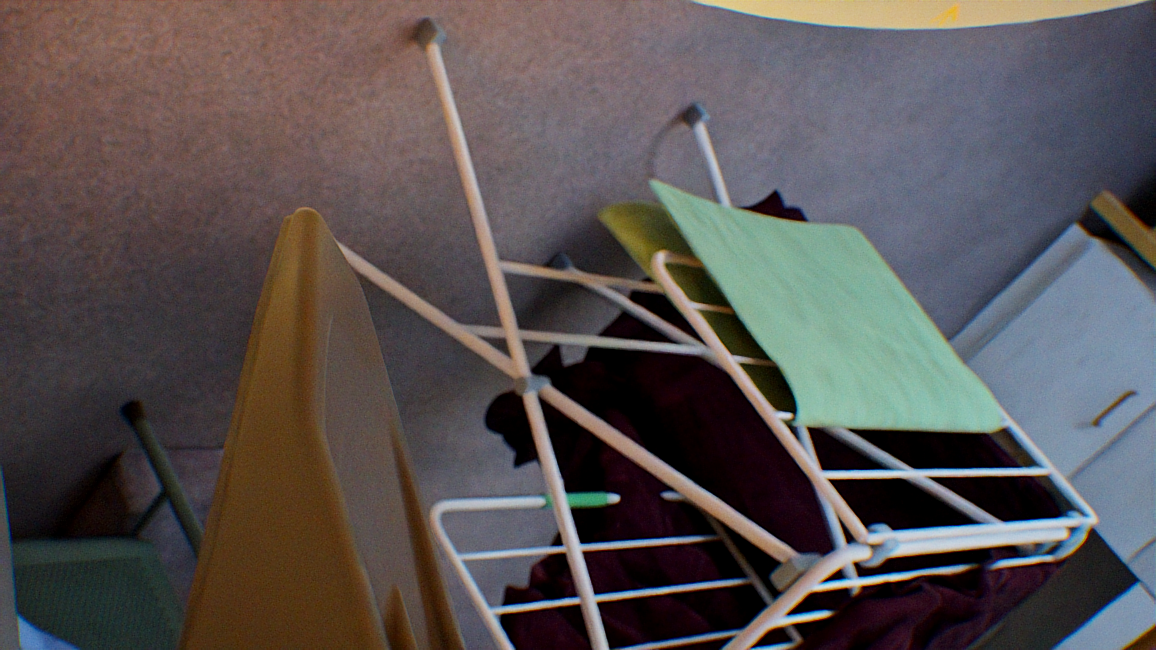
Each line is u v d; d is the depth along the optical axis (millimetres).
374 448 137
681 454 2023
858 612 1419
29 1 1400
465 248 2073
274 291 131
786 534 1952
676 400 2083
